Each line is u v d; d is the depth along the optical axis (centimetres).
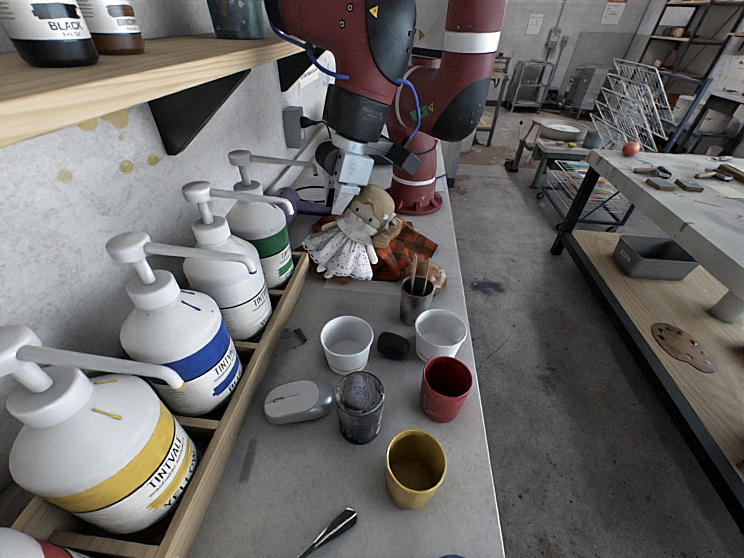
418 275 68.7
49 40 24.3
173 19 54.3
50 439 26.4
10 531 24.0
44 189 37.2
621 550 109.7
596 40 564.5
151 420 31.3
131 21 32.3
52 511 33.9
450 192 326.5
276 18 40.6
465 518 40.2
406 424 49.2
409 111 74.8
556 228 273.6
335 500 41.3
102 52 32.2
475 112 68.2
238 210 57.5
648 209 151.1
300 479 43.0
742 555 109.7
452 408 46.2
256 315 54.7
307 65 96.1
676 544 111.5
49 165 37.5
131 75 24.5
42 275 37.9
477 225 276.8
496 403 150.0
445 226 95.5
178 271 61.5
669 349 151.7
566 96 566.5
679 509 119.5
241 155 52.4
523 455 132.6
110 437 28.2
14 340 22.7
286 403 48.3
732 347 154.4
